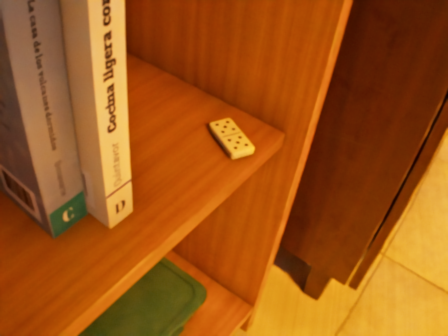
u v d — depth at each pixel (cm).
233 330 61.5
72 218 31.9
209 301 64.5
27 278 28.6
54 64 23.6
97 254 30.8
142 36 48.7
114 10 22.2
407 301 77.5
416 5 38.1
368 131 48.8
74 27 22.2
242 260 59.8
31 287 28.1
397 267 83.1
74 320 26.9
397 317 74.9
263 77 41.5
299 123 41.7
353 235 58.4
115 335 52.9
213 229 60.1
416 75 41.8
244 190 51.8
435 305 77.2
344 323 73.5
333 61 37.3
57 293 28.1
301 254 67.1
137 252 31.3
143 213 34.0
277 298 75.9
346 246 60.3
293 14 35.9
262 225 53.2
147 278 59.5
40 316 26.7
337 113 50.2
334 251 62.3
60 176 28.6
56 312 27.1
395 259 84.5
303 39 36.7
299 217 63.1
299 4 35.1
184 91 46.5
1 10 19.1
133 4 46.8
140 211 34.1
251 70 41.9
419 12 38.3
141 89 46.0
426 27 38.7
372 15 41.4
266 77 41.3
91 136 27.0
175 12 43.8
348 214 57.1
